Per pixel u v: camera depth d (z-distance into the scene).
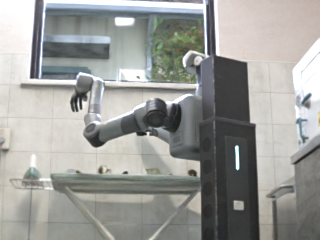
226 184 2.380
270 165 3.492
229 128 2.456
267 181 3.463
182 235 3.329
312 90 2.647
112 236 2.970
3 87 3.461
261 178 3.465
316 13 3.806
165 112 2.561
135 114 2.580
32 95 3.465
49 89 3.485
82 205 2.992
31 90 3.473
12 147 3.369
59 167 3.365
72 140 3.416
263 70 3.654
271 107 3.593
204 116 2.516
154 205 3.360
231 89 2.531
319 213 2.456
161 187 3.056
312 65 2.652
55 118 3.442
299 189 2.720
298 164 2.747
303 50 3.722
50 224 3.272
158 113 2.549
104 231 2.968
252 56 3.674
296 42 3.732
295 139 3.552
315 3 3.827
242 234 2.357
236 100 2.530
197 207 3.381
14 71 3.494
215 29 3.776
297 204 2.739
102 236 3.283
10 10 3.600
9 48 3.532
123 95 3.520
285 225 3.401
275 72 3.659
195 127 2.534
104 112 3.480
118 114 3.485
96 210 3.320
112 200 3.344
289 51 3.710
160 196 3.378
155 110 2.550
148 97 3.532
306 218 2.610
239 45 3.686
